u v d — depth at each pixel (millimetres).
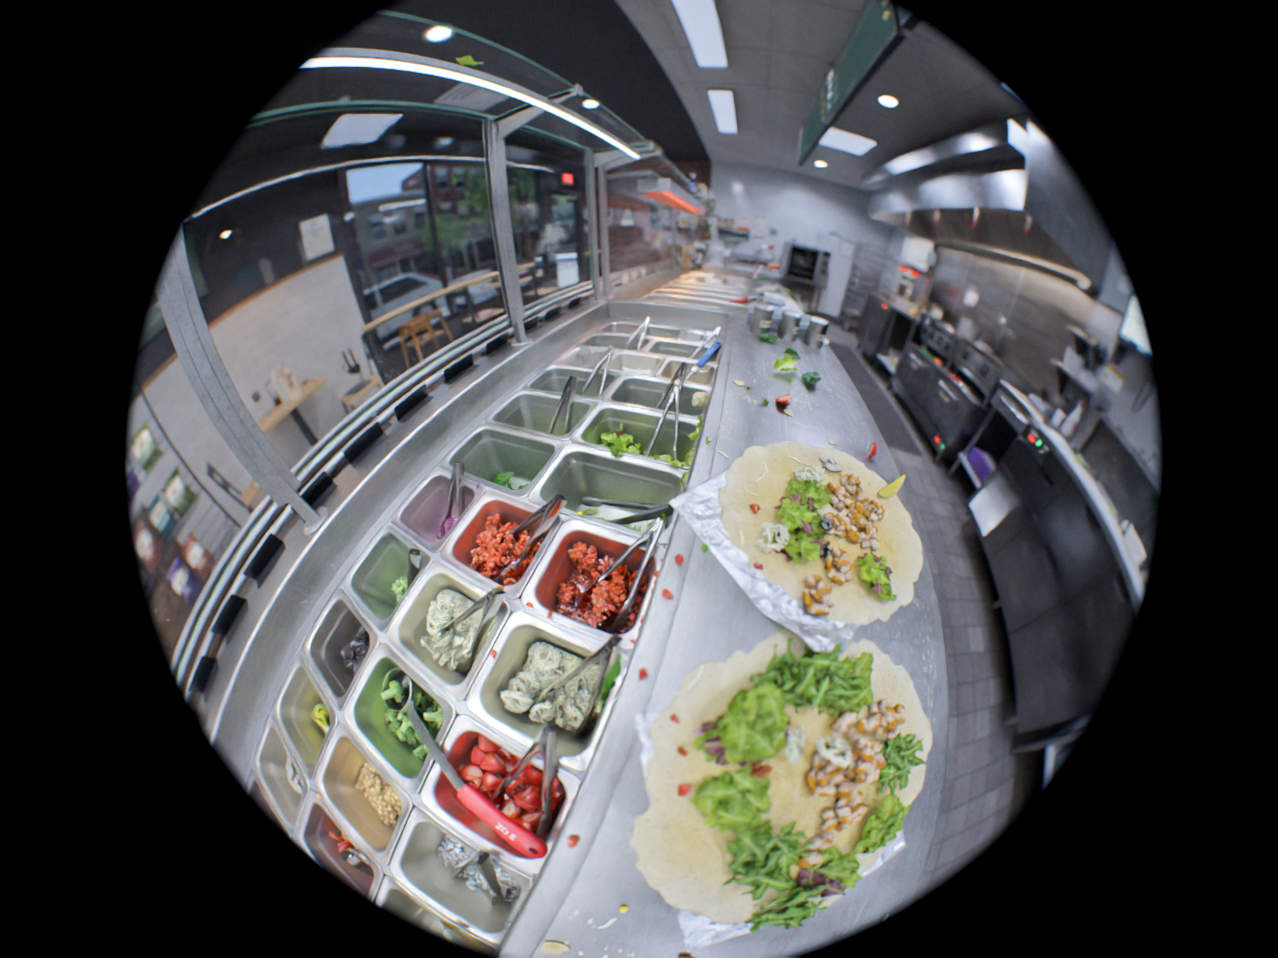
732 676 205
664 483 539
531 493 474
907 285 3121
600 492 618
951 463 1606
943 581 923
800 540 296
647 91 1207
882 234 2994
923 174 914
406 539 384
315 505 313
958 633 698
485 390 655
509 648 299
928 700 137
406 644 268
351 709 160
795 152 2109
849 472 395
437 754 160
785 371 658
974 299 1446
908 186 1194
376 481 398
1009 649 486
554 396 711
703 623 248
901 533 302
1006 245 713
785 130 1586
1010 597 548
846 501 337
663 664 219
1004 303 1031
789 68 586
